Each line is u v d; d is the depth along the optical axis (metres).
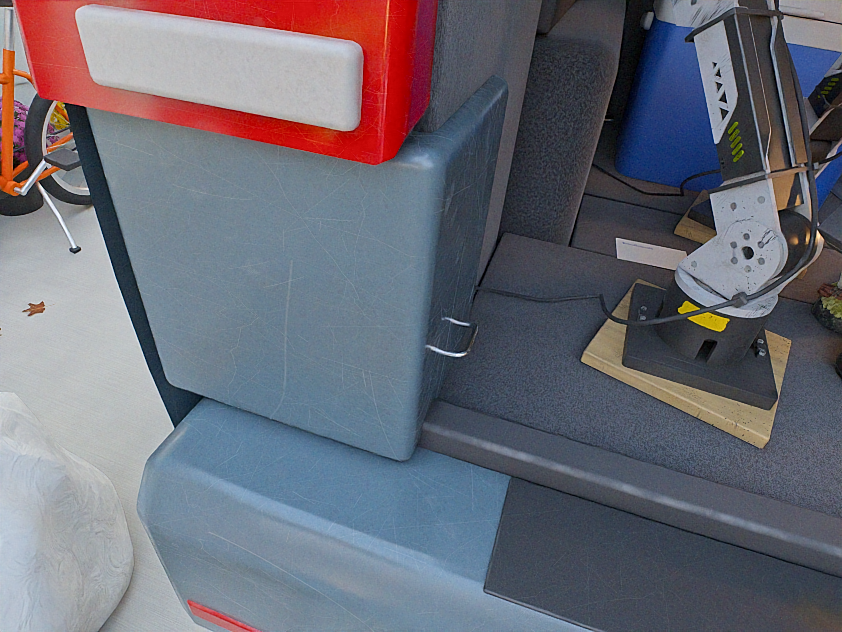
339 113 0.249
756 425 0.475
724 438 0.481
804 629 0.350
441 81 0.283
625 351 0.525
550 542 0.389
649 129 0.895
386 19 0.230
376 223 0.304
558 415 0.488
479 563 0.376
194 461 0.423
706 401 0.495
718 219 0.471
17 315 1.427
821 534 0.384
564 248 0.732
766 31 0.435
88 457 1.099
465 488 0.425
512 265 0.686
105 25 0.260
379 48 0.237
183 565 0.447
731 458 0.463
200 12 0.254
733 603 0.362
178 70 0.262
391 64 0.241
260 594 0.427
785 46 0.439
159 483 0.417
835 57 0.753
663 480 0.413
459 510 0.409
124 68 0.272
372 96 0.249
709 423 0.492
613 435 0.474
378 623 0.385
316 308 0.359
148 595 0.896
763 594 0.368
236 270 0.362
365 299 0.340
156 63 0.264
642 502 0.407
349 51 0.233
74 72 0.294
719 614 0.355
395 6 0.228
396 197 0.290
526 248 0.723
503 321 0.592
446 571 0.372
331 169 0.293
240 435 0.447
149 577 0.920
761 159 0.422
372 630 0.396
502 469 0.437
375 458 0.440
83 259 1.658
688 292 0.497
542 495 0.420
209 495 0.408
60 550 0.700
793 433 0.492
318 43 0.235
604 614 0.351
